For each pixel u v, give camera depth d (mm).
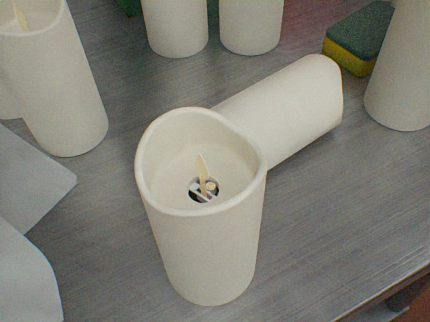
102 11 567
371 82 430
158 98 469
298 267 350
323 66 383
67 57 344
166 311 331
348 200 386
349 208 381
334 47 483
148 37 509
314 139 393
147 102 466
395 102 407
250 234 258
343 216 377
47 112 369
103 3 578
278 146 360
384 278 342
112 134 440
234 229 234
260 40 489
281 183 399
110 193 397
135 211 385
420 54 358
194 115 255
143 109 459
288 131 360
